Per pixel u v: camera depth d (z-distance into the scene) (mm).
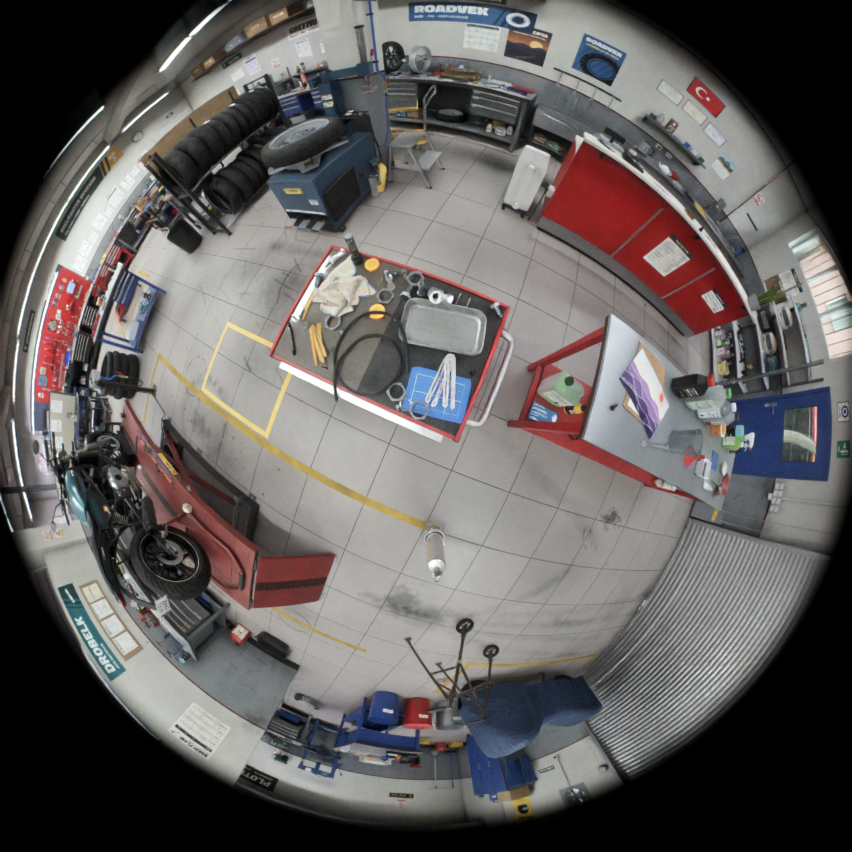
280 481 1509
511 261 1684
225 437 1532
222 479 1454
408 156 1829
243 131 854
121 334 1639
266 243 1706
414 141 1324
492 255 1686
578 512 1498
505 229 1718
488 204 1749
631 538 1460
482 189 1772
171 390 1563
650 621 1026
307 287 719
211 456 1513
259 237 1717
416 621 1400
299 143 782
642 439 663
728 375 1413
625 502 1499
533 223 1735
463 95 1440
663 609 985
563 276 1682
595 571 1435
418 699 1194
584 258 1707
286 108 1386
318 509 1494
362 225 1712
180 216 1848
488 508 1506
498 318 712
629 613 1338
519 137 1881
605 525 1482
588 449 1349
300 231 1713
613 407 655
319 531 1477
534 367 1483
